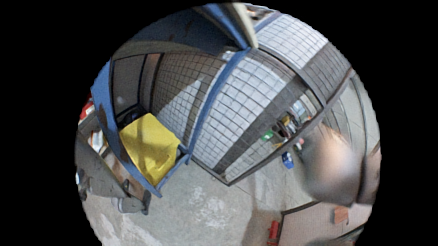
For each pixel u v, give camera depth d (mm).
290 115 1793
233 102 389
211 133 561
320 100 155
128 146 253
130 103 403
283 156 1937
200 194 659
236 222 652
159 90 450
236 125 465
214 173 768
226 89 354
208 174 797
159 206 430
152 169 323
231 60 179
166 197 499
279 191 1202
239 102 348
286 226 739
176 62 244
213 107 443
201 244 407
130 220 194
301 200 1525
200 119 396
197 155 762
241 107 363
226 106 416
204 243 423
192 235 428
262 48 123
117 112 263
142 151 306
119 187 103
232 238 538
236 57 165
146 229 253
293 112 1658
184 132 649
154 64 243
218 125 506
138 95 430
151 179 376
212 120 498
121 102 250
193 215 533
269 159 456
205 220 552
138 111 429
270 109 341
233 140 533
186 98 451
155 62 227
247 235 604
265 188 1074
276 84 253
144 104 622
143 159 294
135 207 189
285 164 1815
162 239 283
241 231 612
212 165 764
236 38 65
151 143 356
